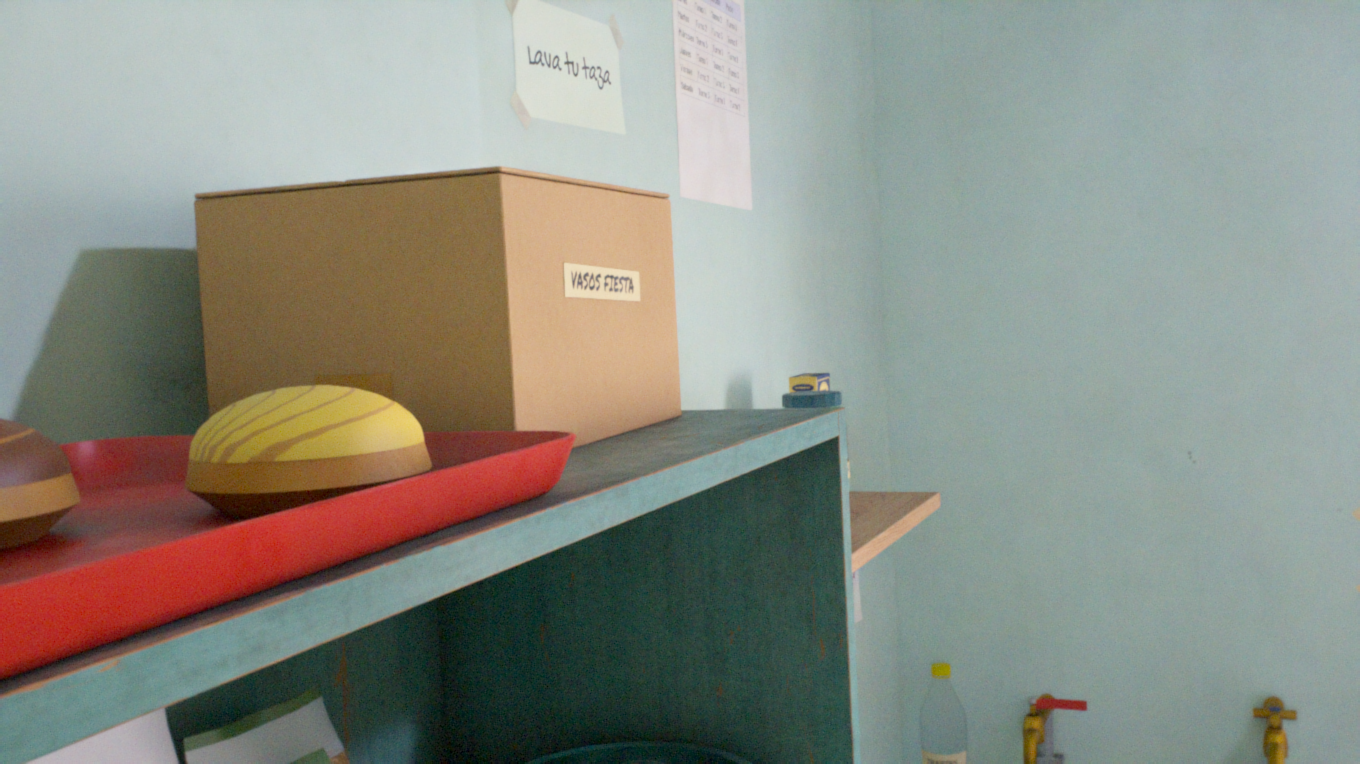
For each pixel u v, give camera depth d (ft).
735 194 5.630
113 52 2.567
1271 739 6.555
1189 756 7.371
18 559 1.539
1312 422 7.000
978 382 7.660
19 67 2.370
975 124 7.553
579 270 2.541
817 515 3.060
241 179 2.884
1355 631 6.998
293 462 1.693
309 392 1.787
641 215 2.868
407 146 3.455
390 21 3.399
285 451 1.693
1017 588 7.665
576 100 4.314
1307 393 6.998
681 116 5.115
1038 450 7.559
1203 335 7.173
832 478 3.039
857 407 7.284
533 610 3.372
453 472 1.596
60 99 2.450
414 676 3.384
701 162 5.290
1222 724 7.291
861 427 7.348
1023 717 7.710
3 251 2.331
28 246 2.379
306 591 1.328
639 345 2.834
